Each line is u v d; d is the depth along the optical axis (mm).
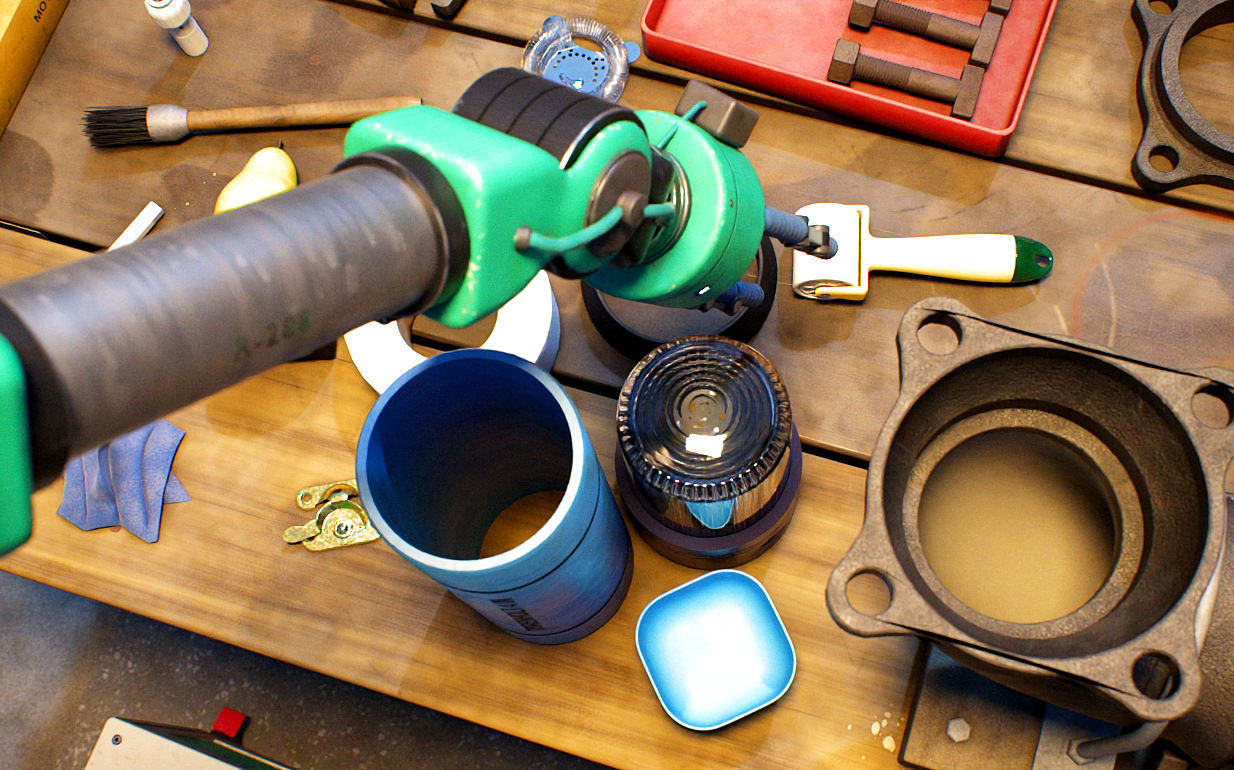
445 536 940
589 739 1019
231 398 1113
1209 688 760
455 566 725
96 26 1215
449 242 560
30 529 428
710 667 1021
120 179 1173
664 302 766
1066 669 662
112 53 1206
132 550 1086
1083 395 732
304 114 1151
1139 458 728
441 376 774
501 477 999
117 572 1082
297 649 1054
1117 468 749
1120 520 745
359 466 743
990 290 1086
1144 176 1084
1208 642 754
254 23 1203
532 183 585
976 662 754
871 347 1082
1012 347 707
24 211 1172
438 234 559
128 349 449
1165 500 715
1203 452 685
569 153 611
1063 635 728
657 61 1162
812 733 1008
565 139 613
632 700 1025
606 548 876
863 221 1073
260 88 1185
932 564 820
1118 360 700
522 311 1056
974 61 1117
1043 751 943
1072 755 933
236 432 1105
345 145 591
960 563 849
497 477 994
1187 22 1089
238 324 484
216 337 477
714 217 728
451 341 1111
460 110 635
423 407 799
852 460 1073
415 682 1041
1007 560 871
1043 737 945
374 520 735
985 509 852
